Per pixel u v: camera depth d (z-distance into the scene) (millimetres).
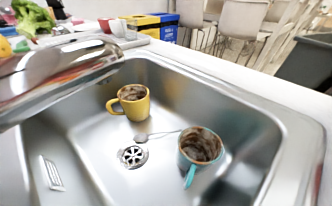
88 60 111
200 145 296
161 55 360
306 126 182
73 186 192
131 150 320
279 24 1019
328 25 4530
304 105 219
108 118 387
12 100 84
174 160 295
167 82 349
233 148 294
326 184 126
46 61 94
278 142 173
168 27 1382
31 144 173
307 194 116
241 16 1005
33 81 89
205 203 223
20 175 128
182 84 312
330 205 113
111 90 374
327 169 137
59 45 107
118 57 130
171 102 384
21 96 87
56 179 163
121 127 363
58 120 308
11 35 534
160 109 417
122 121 379
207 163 199
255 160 195
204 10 1997
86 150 309
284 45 2107
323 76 598
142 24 1155
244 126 248
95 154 302
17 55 94
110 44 125
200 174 272
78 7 1092
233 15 1041
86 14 1161
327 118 196
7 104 83
